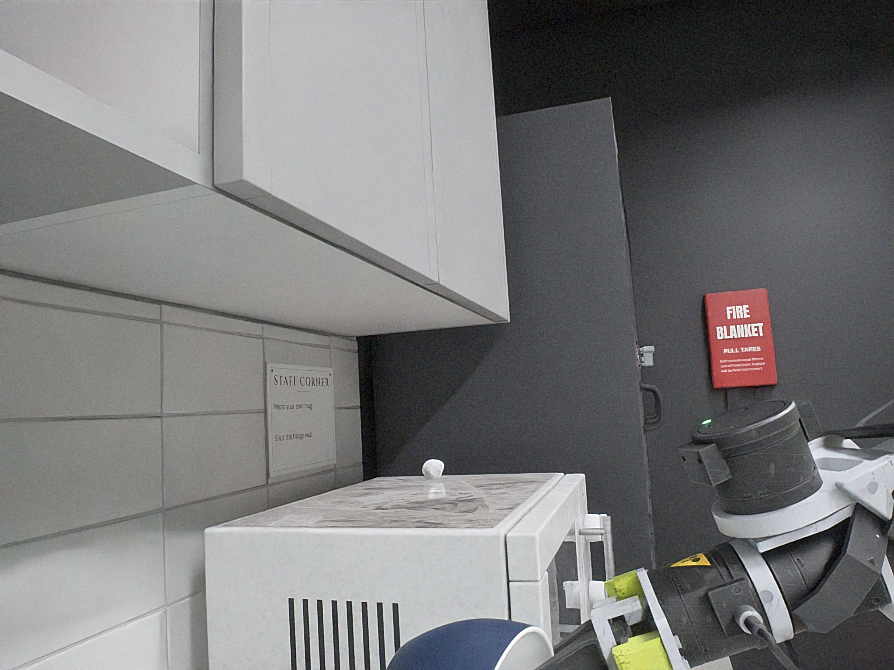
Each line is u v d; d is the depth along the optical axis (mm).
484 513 668
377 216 565
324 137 478
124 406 648
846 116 1908
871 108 1888
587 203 1143
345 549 621
